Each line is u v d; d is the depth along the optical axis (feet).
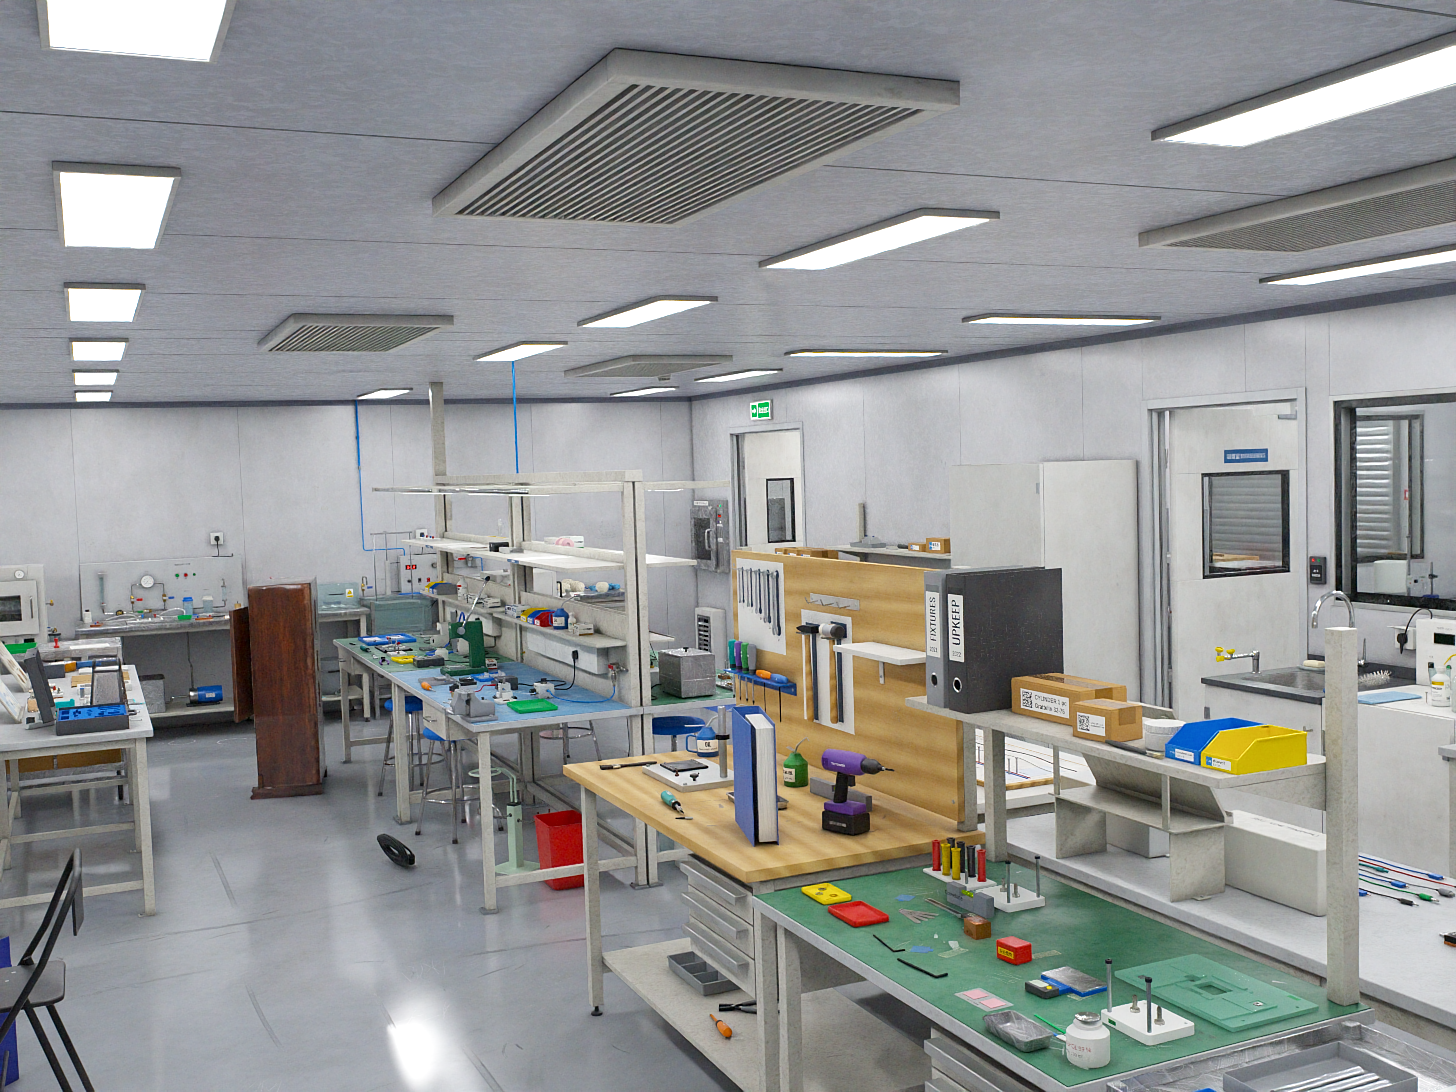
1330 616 20.022
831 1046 12.999
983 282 16.335
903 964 9.524
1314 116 8.437
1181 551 23.367
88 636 32.205
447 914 19.385
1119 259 14.768
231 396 33.459
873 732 13.435
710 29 6.551
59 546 33.887
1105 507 23.251
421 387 32.375
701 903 12.362
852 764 12.189
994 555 23.935
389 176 9.530
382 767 26.728
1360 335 19.296
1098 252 14.205
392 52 6.748
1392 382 18.867
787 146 8.487
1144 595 23.491
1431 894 10.642
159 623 32.850
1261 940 9.790
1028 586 10.815
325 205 10.469
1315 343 20.003
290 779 26.894
